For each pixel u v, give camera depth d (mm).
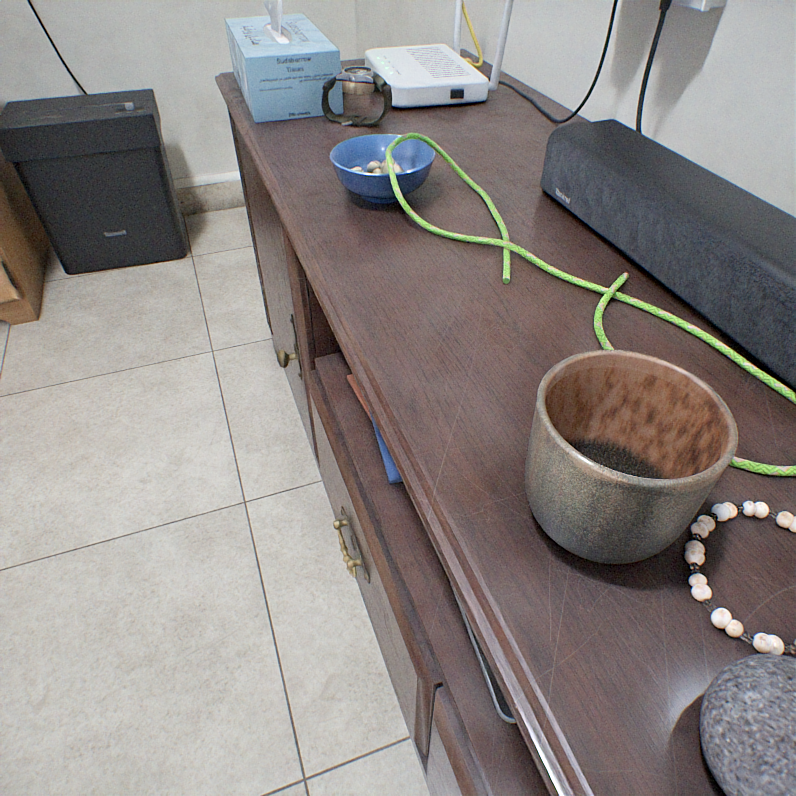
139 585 885
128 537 946
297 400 1018
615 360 291
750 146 577
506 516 315
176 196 1594
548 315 449
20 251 1365
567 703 247
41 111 1337
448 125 749
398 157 621
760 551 299
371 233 543
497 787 434
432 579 557
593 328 437
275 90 739
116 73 1484
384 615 634
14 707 760
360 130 737
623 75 714
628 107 718
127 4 1403
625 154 514
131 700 766
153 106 1362
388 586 585
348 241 533
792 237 406
